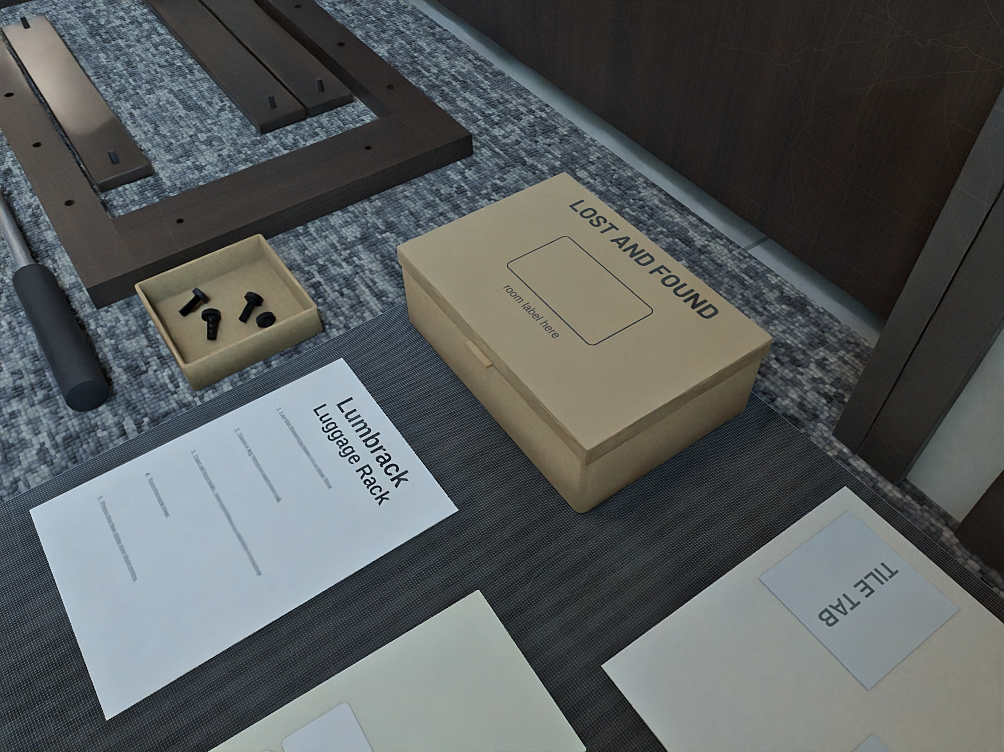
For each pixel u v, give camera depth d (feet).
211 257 2.042
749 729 1.331
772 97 1.918
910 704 1.354
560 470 1.561
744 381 1.643
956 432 1.530
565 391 1.504
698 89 2.106
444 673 1.397
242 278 2.090
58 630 1.457
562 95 2.730
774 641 1.426
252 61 2.735
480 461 1.682
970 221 1.275
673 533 1.570
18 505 1.626
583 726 1.341
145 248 2.075
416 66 2.779
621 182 2.349
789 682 1.380
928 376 1.476
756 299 2.035
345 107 2.619
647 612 1.467
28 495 1.641
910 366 1.500
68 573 1.527
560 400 1.491
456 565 1.531
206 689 1.387
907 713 1.345
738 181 2.133
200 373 1.832
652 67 2.212
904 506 1.648
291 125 2.556
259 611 1.474
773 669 1.394
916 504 1.650
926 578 1.499
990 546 1.532
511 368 1.543
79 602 1.489
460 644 1.430
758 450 1.692
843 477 1.647
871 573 1.505
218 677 1.400
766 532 1.569
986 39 1.461
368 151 2.338
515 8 2.619
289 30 2.904
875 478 1.691
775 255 2.203
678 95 2.176
